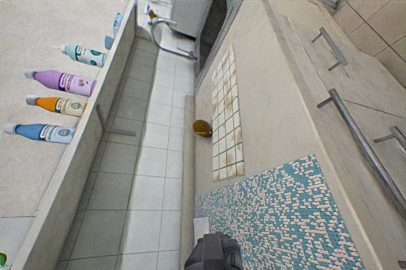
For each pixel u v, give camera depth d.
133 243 0.614
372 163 0.279
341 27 1.104
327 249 0.222
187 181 0.780
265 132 0.371
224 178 0.511
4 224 0.414
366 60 0.740
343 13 1.112
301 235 0.256
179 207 0.732
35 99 0.587
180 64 1.199
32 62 0.812
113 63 0.738
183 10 1.169
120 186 0.686
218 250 0.111
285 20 0.612
